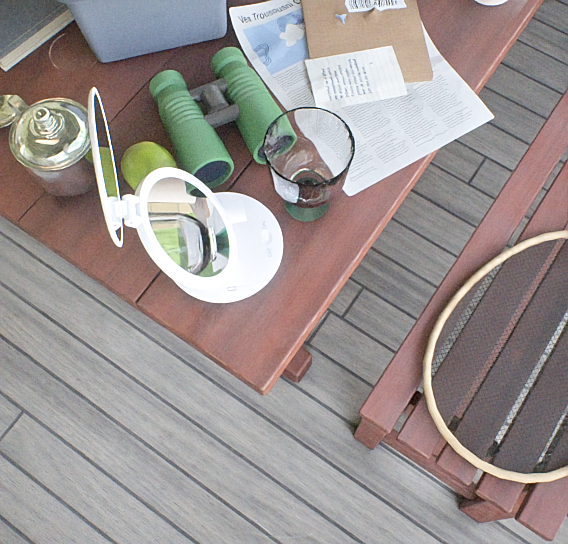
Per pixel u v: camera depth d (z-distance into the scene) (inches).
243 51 32.95
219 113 29.59
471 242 41.64
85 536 51.84
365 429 49.25
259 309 27.89
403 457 54.03
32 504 52.73
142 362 57.04
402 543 51.60
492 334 38.96
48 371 56.76
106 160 21.34
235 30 32.73
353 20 33.44
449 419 37.54
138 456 54.10
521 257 41.25
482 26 33.50
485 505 45.82
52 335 57.96
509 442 37.05
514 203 42.67
